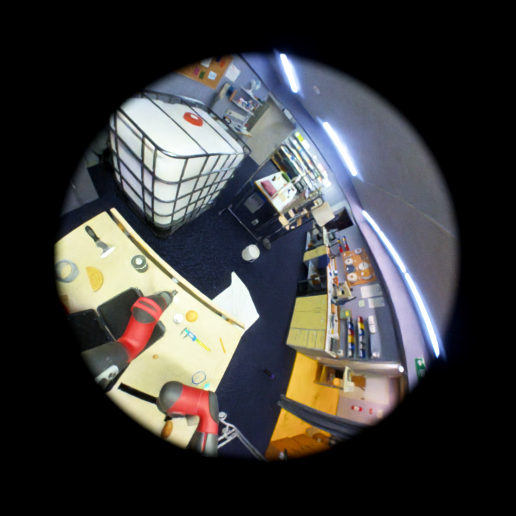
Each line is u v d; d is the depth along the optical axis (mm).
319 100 1013
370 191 1596
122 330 351
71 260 283
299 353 2349
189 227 1624
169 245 1361
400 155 496
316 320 1996
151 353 434
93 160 721
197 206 1490
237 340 787
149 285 544
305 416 1133
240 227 2361
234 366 1380
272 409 1411
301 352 2243
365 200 2205
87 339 199
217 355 657
